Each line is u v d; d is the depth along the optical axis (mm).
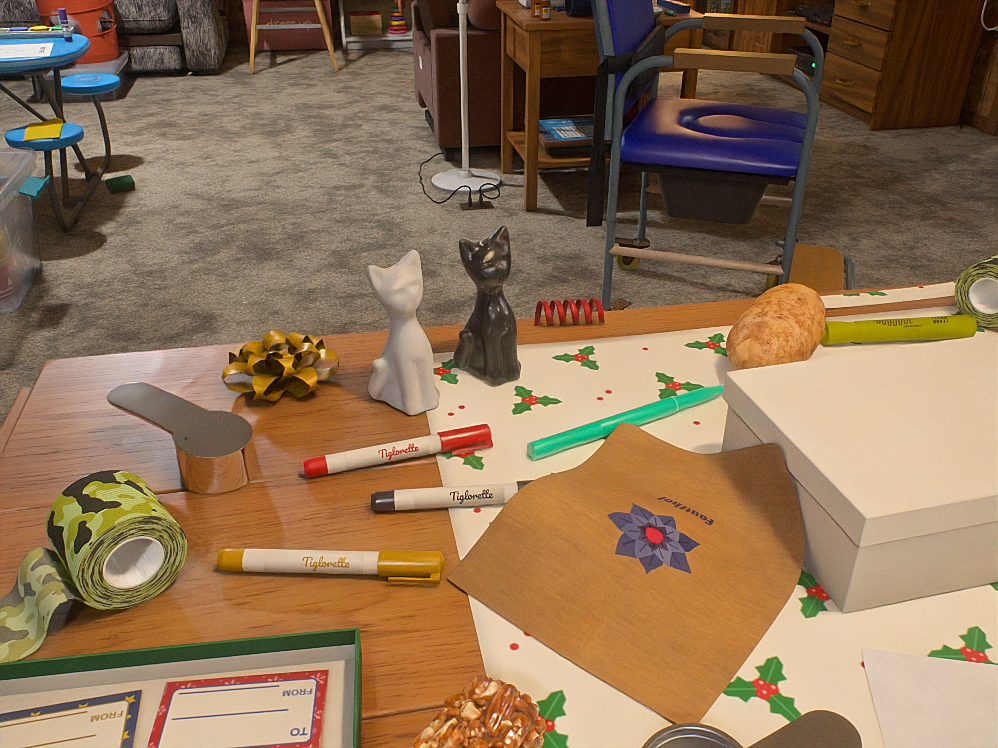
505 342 667
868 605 482
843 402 533
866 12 3987
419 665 449
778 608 481
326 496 565
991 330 760
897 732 417
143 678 438
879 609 484
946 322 734
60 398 663
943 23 3874
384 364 638
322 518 546
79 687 436
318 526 540
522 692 435
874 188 3390
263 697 428
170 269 2731
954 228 3039
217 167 3582
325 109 4358
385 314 2478
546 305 754
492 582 491
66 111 4280
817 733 408
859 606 480
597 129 2036
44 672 428
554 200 3271
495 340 661
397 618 476
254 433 625
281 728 413
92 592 463
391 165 3617
